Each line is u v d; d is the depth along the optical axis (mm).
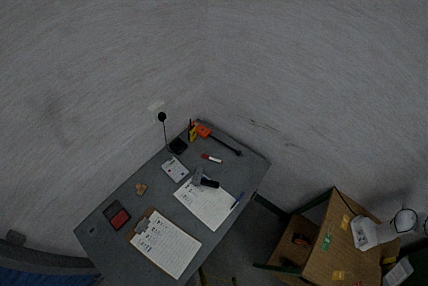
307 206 1040
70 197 587
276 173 1116
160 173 924
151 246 680
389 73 328
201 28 704
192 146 1049
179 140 1023
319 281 512
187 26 633
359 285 444
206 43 793
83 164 585
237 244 1326
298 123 757
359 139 564
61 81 361
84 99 461
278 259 1000
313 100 629
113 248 652
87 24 326
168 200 831
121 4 364
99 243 655
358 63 403
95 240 661
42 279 442
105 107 552
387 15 207
